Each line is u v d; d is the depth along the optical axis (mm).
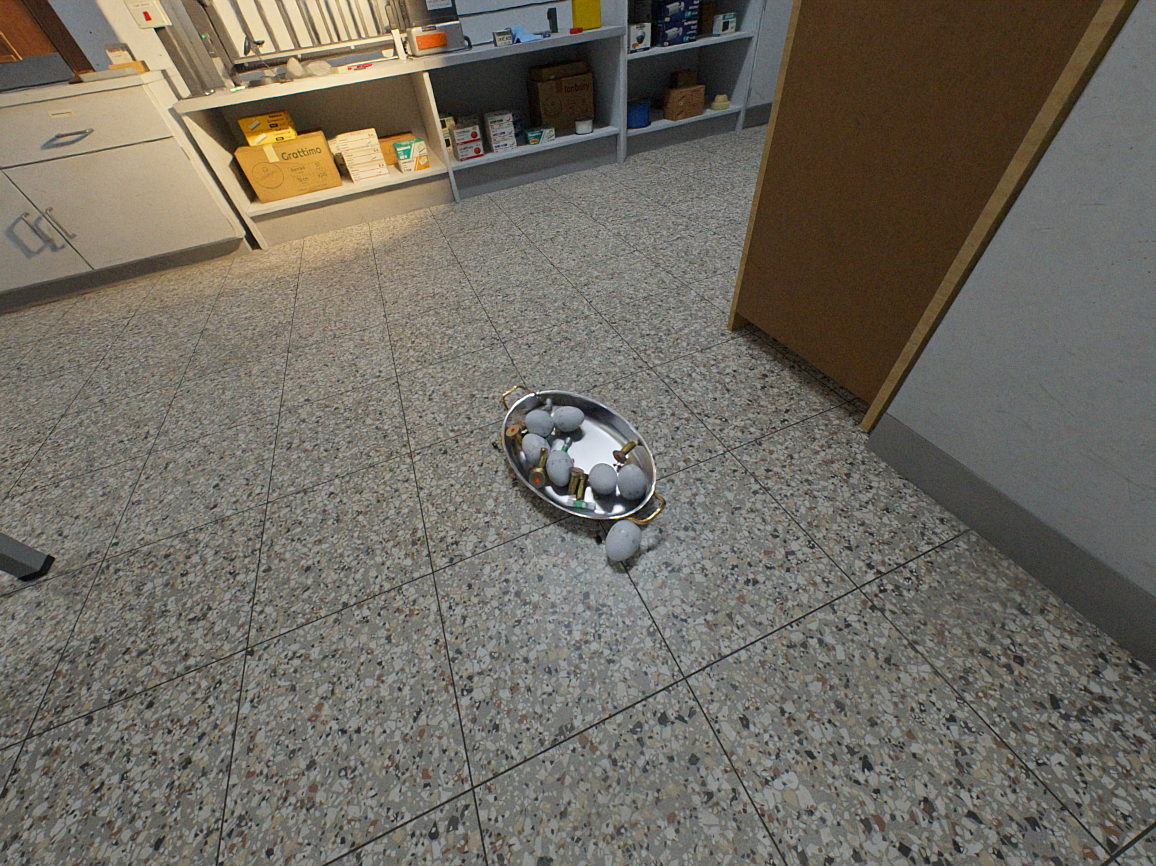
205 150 1653
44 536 872
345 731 572
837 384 934
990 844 440
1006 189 525
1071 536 558
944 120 559
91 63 1660
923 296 654
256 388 1164
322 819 511
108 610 738
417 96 2135
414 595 697
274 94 1611
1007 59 487
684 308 1215
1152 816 441
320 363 1217
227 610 714
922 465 715
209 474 947
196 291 1681
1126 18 417
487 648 627
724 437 862
